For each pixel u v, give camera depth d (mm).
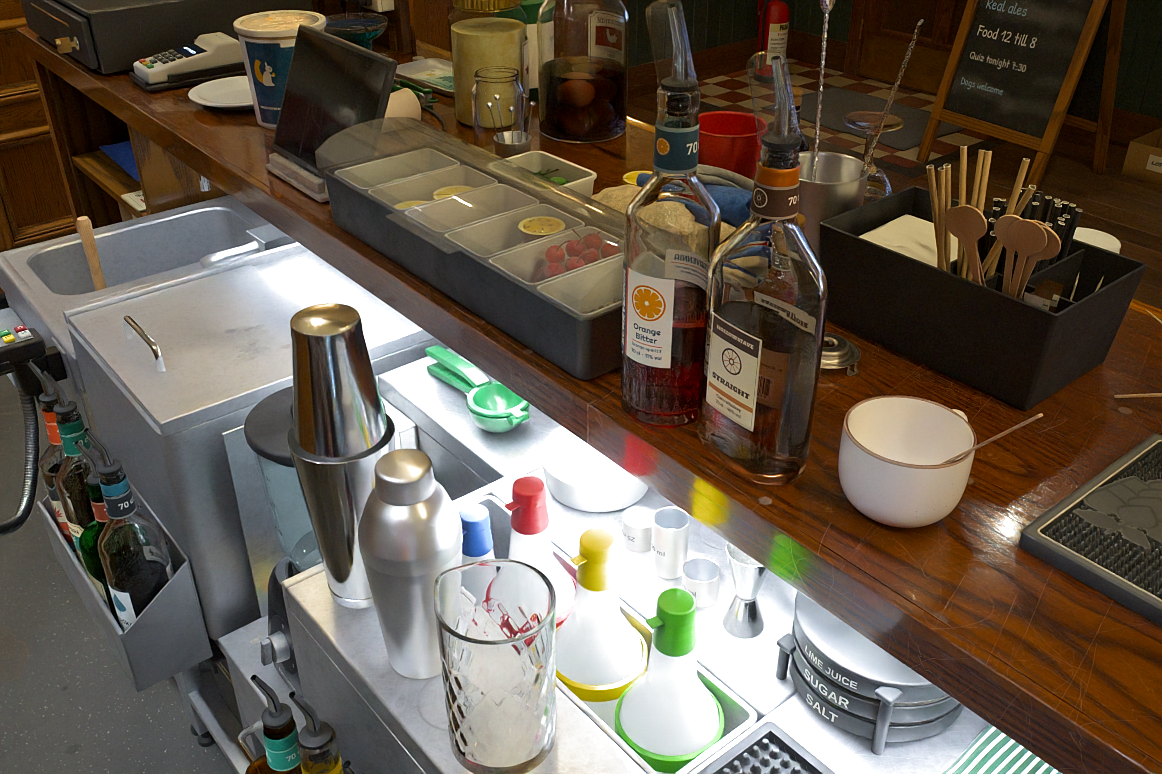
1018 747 847
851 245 1022
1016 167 4376
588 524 1092
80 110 2243
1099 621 722
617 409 947
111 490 1250
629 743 865
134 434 1329
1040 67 3995
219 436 1262
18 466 2614
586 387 979
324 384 857
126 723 1939
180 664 1379
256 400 1275
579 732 866
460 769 835
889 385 981
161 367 1310
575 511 1110
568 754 847
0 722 1941
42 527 2415
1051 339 895
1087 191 4150
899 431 844
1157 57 4369
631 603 993
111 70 1849
